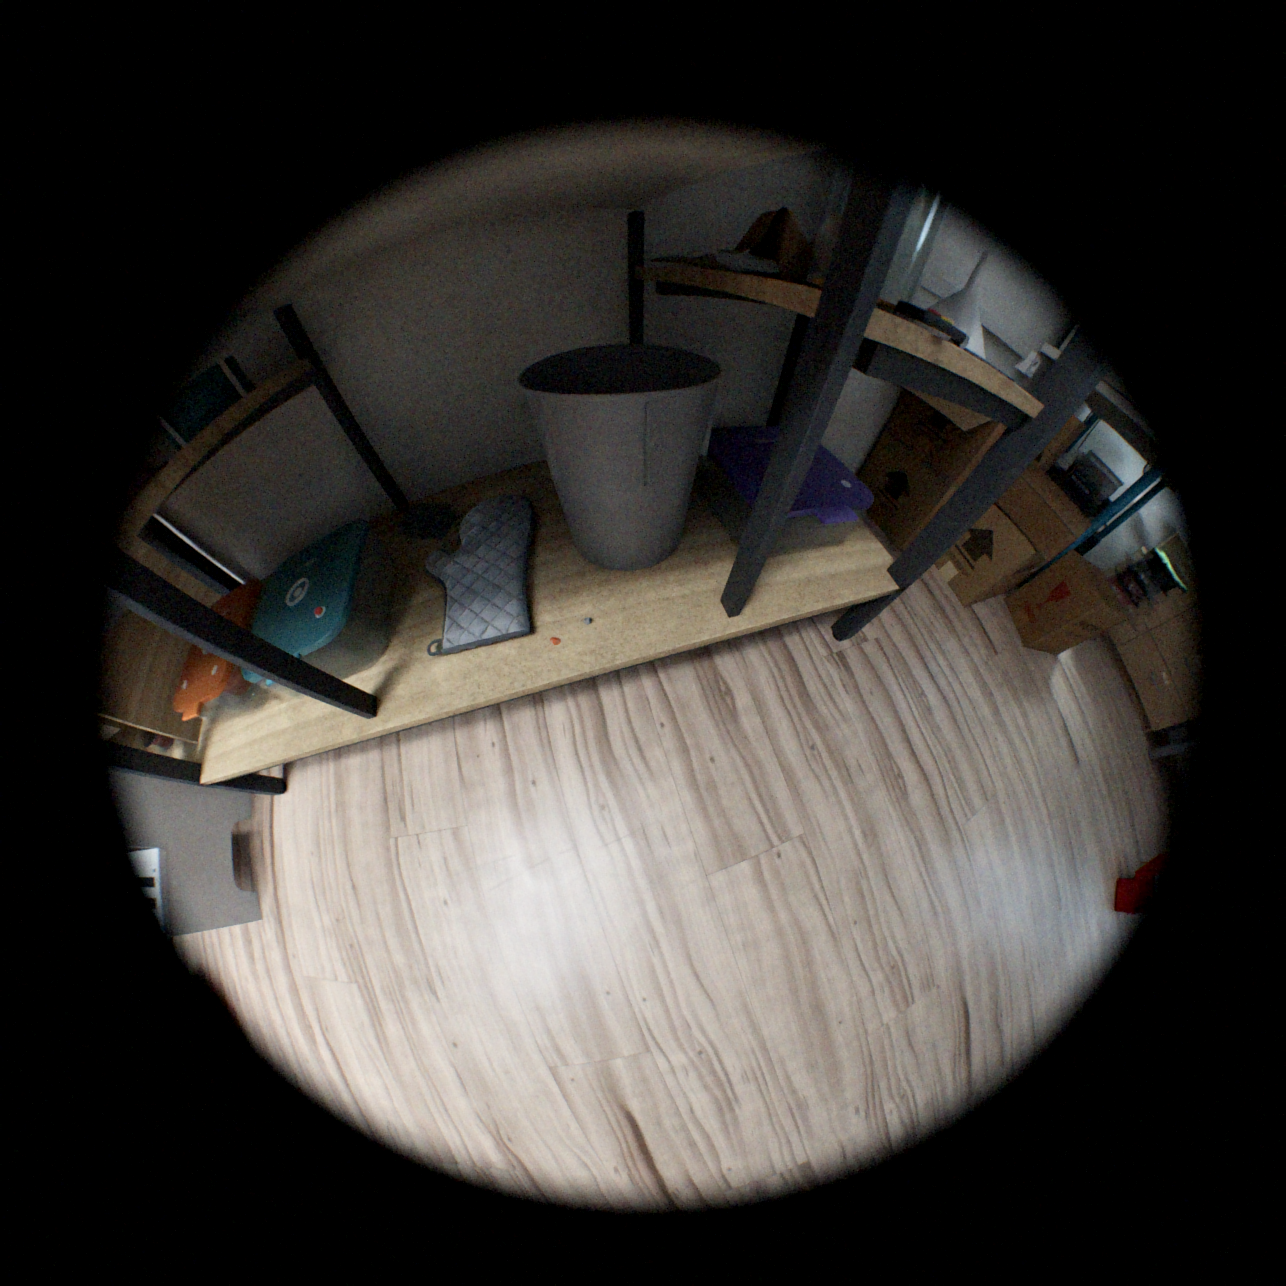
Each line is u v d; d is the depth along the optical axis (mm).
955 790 485
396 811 459
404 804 466
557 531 445
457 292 233
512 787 495
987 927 346
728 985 360
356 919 357
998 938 329
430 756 507
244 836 373
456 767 503
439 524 424
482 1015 314
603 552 379
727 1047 305
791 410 163
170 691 246
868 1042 279
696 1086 268
